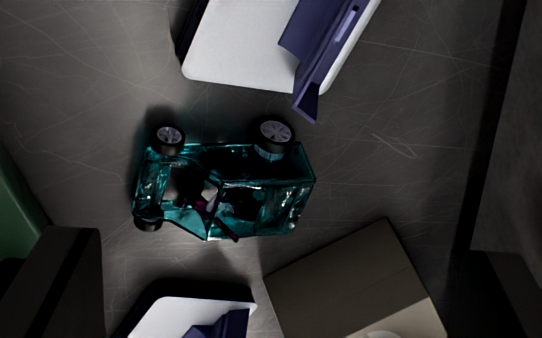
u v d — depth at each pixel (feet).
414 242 2.074
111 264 1.704
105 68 1.274
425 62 1.521
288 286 1.913
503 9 1.476
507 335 0.282
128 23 1.219
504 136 1.548
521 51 1.375
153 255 1.729
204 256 1.798
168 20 1.240
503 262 0.325
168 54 1.294
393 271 1.827
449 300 2.439
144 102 1.361
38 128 1.328
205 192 1.614
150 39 1.258
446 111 1.667
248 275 1.928
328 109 1.536
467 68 1.578
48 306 0.277
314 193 1.745
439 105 1.643
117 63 1.274
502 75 1.633
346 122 1.586
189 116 1.424
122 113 1.364
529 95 1.395
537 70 1.340
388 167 1.760
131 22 1.220
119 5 1.188
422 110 1.637
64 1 1.152
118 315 1.875
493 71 1.613
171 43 1.278
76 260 0.308
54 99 1.290
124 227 1.617
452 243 2.148
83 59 1.246
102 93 1.314
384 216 1.920
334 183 1.740
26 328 0.265
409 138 1.700
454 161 1.830
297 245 1.894
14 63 1.209
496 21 1.496
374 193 1.825
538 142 1.416
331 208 1.815
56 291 0.286
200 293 1.848
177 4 1.222
